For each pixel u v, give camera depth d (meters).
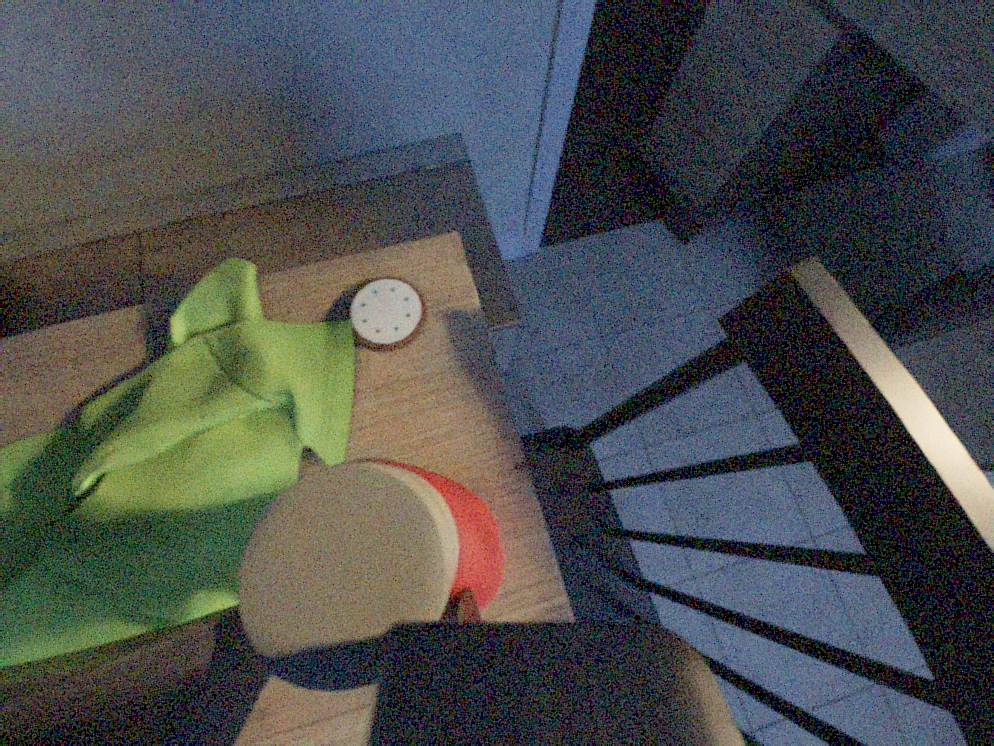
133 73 0.505
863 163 1.289
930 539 0.181
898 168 1.285
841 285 1.160
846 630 0.906
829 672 0.882
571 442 0.544
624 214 1.224
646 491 0.991
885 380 0.180
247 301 0.296
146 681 0.073
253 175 0.696
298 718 0.233
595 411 1.048
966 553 0.169
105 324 0.304
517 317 0.623
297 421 0.268
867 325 0.187
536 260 1.176
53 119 0.528
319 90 0.591
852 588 0.931
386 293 0.303
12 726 0.053
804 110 0.784
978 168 1.288
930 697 0.202
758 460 0.268
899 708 0.862
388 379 0.293
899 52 0.591
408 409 0.286
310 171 0.700
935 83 0.574
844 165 1.286
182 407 0.258
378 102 0.633
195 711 0.085
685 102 0.948
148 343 0.299
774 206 1.237
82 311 0.621
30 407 0.285
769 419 1.045
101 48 0.472
